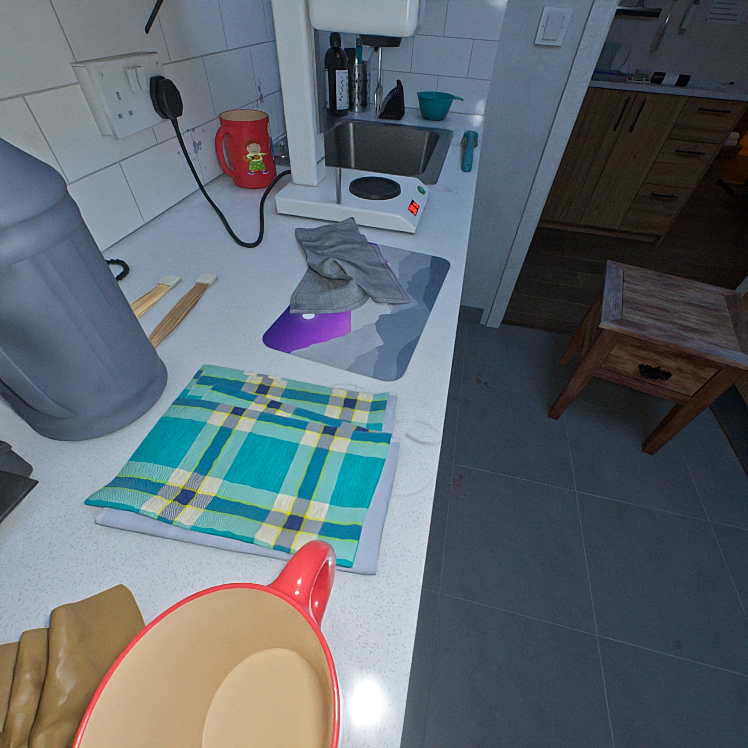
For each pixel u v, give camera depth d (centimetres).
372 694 23.8
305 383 41.3
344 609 26.9
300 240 62.1
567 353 174.8
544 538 122.7
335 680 14.7
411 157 122.4
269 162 77.2
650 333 115.9
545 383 171.5
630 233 276.0
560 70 121.9
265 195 75.0
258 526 29.0
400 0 50.0
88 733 13.6
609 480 138.6
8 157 23.8
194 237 63.5
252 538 28.1
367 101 128.5
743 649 104.0
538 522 126.3
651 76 238.0
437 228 70.0
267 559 29.0
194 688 20.7
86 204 54.7
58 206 25.7
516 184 148.5
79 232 27.7
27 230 23.9
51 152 48.8
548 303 216.0
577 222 273.4
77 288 27.9
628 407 163.7
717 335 116.8
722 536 125.9
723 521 129.5
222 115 73.6
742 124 440.1
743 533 126.9
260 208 71.0
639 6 215.6
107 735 14.5
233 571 28.3
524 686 96.3
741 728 92.6
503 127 136.2
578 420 157.5
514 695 95.0
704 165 233.3
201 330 47.1
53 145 48.9
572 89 123.3
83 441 35.4
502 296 183.6
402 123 121.8
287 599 16.5
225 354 44.4
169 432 35.6
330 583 23.9
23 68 44.0
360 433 36.3
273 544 27.9
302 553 18.9
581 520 127.5
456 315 51.7
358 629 26.1
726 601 112.2
